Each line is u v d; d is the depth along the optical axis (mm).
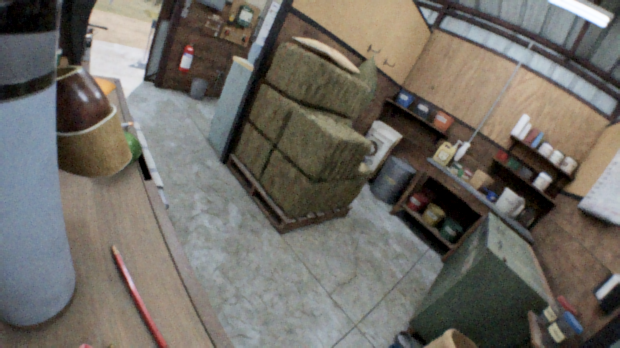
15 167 84
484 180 2449
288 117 1722
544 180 2050
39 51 74
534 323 843
